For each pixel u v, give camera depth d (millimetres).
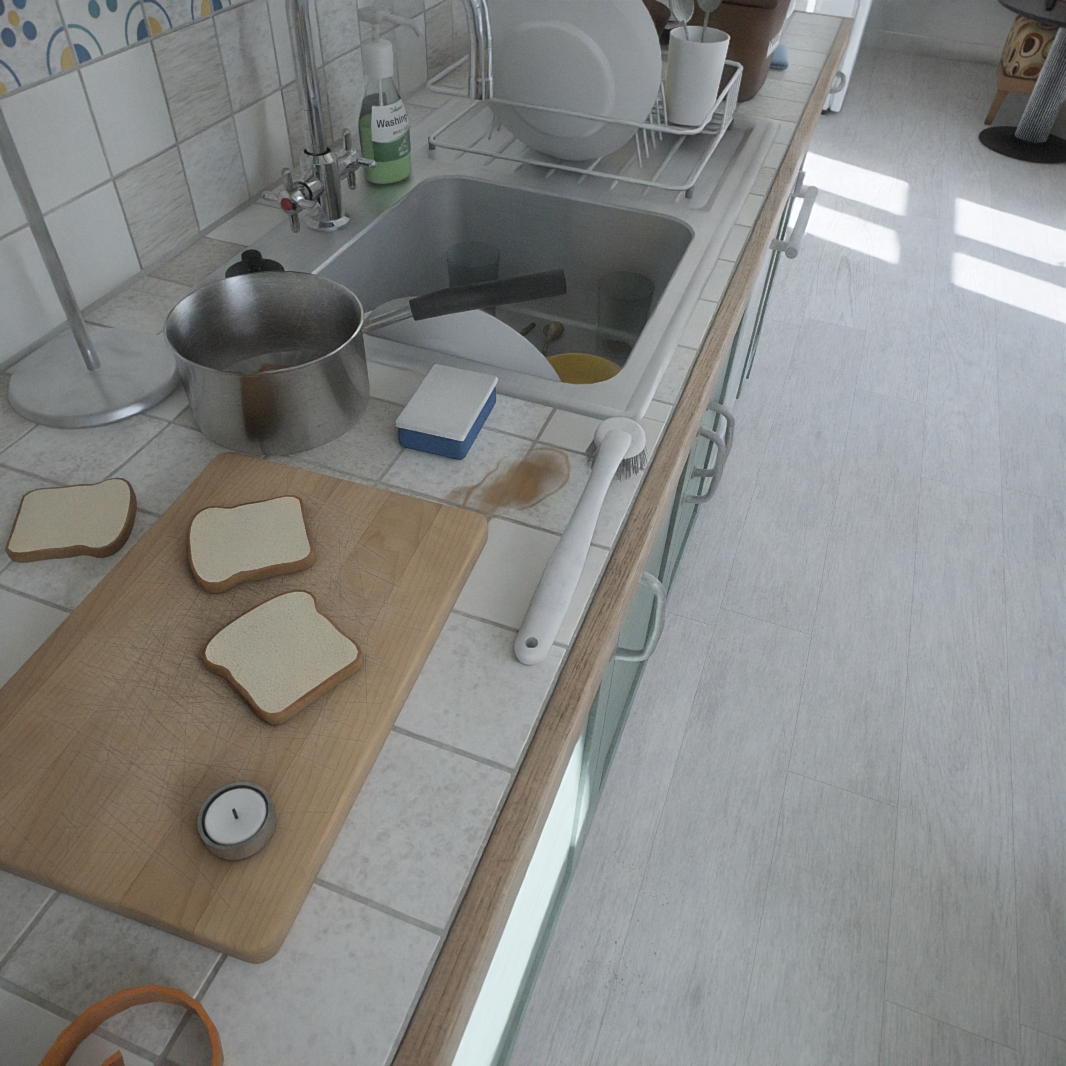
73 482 666
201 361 744
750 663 1681
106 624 544
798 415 2276
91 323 831
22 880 447
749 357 2049
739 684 1644
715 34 1201
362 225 995
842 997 1252
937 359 2501
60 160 767
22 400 718
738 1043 1204
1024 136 3712
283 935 425
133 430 715
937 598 1825
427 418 694
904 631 1755
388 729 511
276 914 420
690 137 1254
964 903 1358
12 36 692
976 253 3005
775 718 1592
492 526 650
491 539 640
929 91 4276
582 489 684
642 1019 1221
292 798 464
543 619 566
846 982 1267
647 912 1329
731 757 1530
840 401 2330
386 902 446
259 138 1017
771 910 1338
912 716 1607
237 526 598
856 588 1836
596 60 994
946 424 2273
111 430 714
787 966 1280
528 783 497
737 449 2162
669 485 694
